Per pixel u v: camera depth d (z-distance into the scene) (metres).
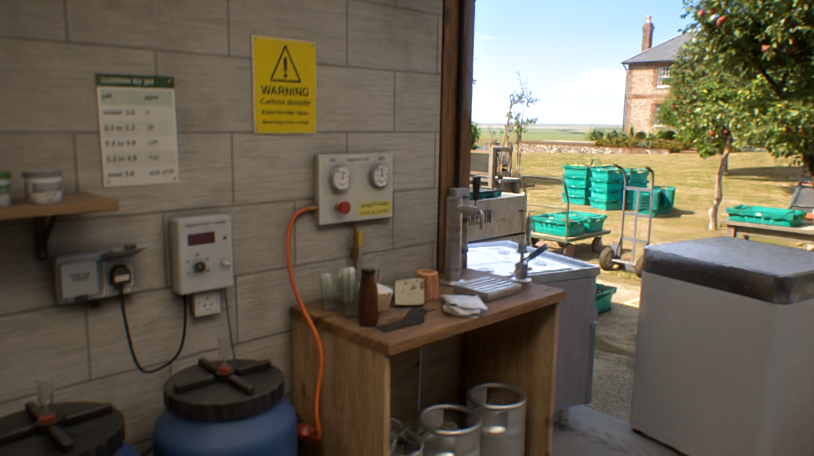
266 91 2.052
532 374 2.622
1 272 1.612
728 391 2.980
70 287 1.675
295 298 2.242
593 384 4.113
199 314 1.966
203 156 1.940
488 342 2.771
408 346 1.922
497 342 2.736
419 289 2.228
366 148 2.374
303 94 2.149
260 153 2.073
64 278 1.662
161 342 1.926
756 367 2.857
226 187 2.006
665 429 3.292
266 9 2.021
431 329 2.000
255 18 1.999
